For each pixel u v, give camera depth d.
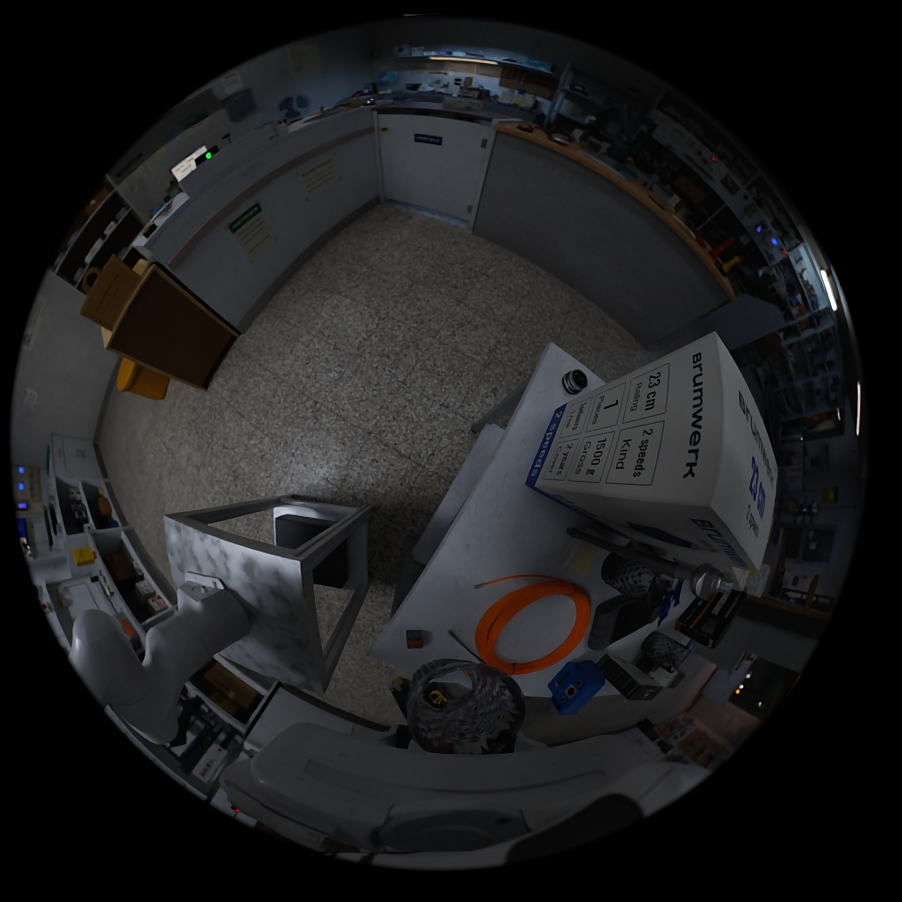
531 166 0.637
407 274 1.227
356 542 0.916
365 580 0.910
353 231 1.248
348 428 1.110
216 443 1.036
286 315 1.146
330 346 1.145
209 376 1.067
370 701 0.926
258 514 1.023
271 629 0.329
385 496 1.091
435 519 0.866
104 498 0.674
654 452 0.142
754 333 0.933
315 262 1.199
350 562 0.903
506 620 0.332
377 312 1.184
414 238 1.268
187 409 1.031
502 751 0.067
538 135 0.449
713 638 0.204
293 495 1.053
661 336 1.128
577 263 1.112
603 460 0.206
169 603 0.711
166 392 1.018
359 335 1.163
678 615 0.370
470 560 0.354
